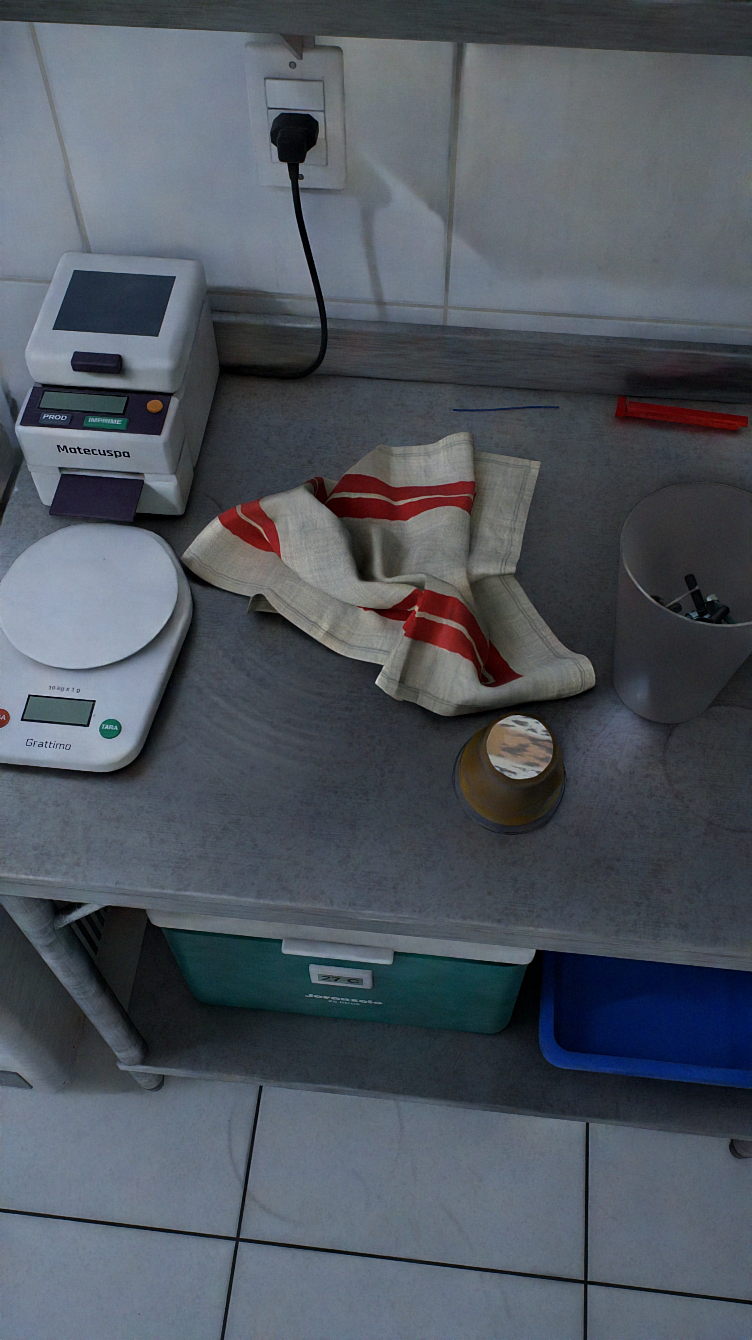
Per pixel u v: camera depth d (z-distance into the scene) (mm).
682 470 1062
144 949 1561
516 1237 1523
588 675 920
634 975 1529
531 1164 1570
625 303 1055
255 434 1093
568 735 918
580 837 871
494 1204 1545
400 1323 1473
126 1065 1483
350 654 956
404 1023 1490
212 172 989
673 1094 1453
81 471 1003
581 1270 1502
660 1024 1495
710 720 923
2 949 1252
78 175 1006
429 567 994
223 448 1085
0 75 935
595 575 1000
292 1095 1622
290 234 1033
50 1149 1589
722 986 1520
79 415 964
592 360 1080
